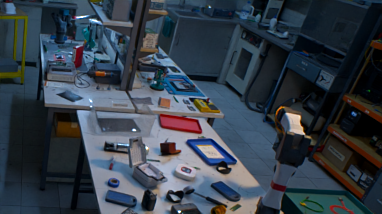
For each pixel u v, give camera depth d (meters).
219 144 2.415
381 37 3.505
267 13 5.342
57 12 5.715
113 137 2.366
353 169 3.551
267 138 4.347
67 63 3.246
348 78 3.694
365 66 3.575
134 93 3.060
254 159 3.913
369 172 3.499
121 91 3.071
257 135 4.390
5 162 3.453
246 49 5.203
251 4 5.762
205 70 5.693
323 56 4.123
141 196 1.881
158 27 5.886
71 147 3.099
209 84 5.698
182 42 5.444
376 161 3.249
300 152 1.555
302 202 1.978
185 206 1.783
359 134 3.602
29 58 5.524
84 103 2.807
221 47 5.529
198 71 5.697
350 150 3.581
